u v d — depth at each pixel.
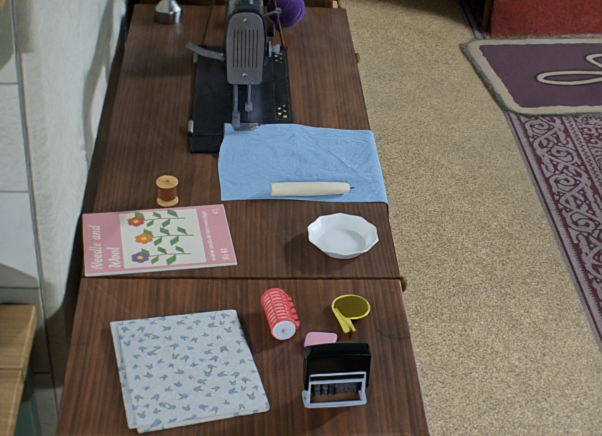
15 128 1.274
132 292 1.459
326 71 2.047
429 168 3.267
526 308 2.739
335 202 1.680
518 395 2.468
